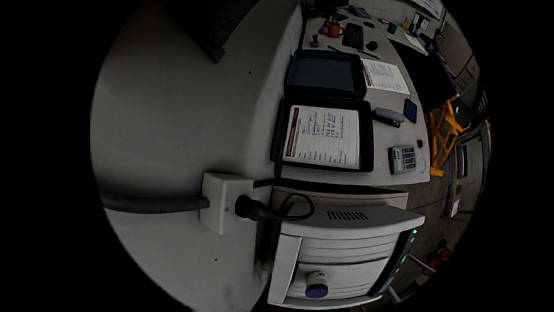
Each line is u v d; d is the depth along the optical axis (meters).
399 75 0.455
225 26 0.090
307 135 0.439
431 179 0.747
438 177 0.708
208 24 0.082
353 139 0.405
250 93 0.258
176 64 0.083
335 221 0.236
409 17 0.463
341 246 0.204
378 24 0.655
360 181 0.362
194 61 0.106
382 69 0.483
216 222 0.116
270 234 0.401
